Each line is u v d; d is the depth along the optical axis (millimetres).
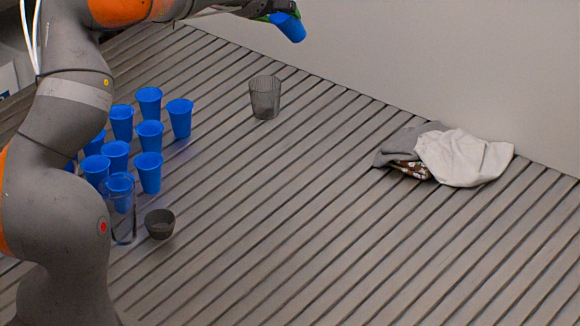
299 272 2425
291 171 2719
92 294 2046
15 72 3423
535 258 2444
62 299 2017
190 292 2383
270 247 2494
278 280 2406
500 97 2695
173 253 2491
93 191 1984
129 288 2407
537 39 2545
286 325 2307
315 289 2381
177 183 2699
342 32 2923
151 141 2725
